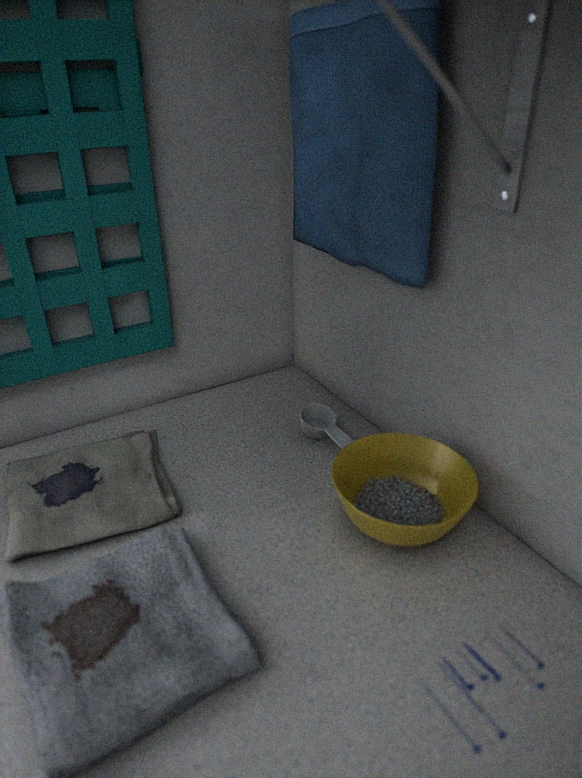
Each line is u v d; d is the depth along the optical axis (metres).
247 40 0.542
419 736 0.318
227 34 0.529
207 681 0.330
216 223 0.618
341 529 0.478
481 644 0.373
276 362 0.758
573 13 0.300
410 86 0.391
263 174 0.620
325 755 0.309
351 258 0.527
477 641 0.375
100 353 0.599
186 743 0.316
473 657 0.364
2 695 0.342
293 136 0.548
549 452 0.410
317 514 0.496
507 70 0.350
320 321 0.675
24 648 0.348
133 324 0.621
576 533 0.407
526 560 0.440
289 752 0.311
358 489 0.497
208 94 0.547
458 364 0.476
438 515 0.469
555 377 0.387
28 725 0.325
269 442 0.599
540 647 0.368
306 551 0.456
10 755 0.308
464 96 0.388
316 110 0.488
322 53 0.466
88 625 0.365
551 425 0.402
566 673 0.350
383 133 0.418
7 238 0.494
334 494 0.520
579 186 0.330
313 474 0.548
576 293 0.354
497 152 0.353
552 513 0.423
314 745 0.315
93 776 0.299
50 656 0.345
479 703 0.335
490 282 0.418
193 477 0.547
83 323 0.589
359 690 0.346
